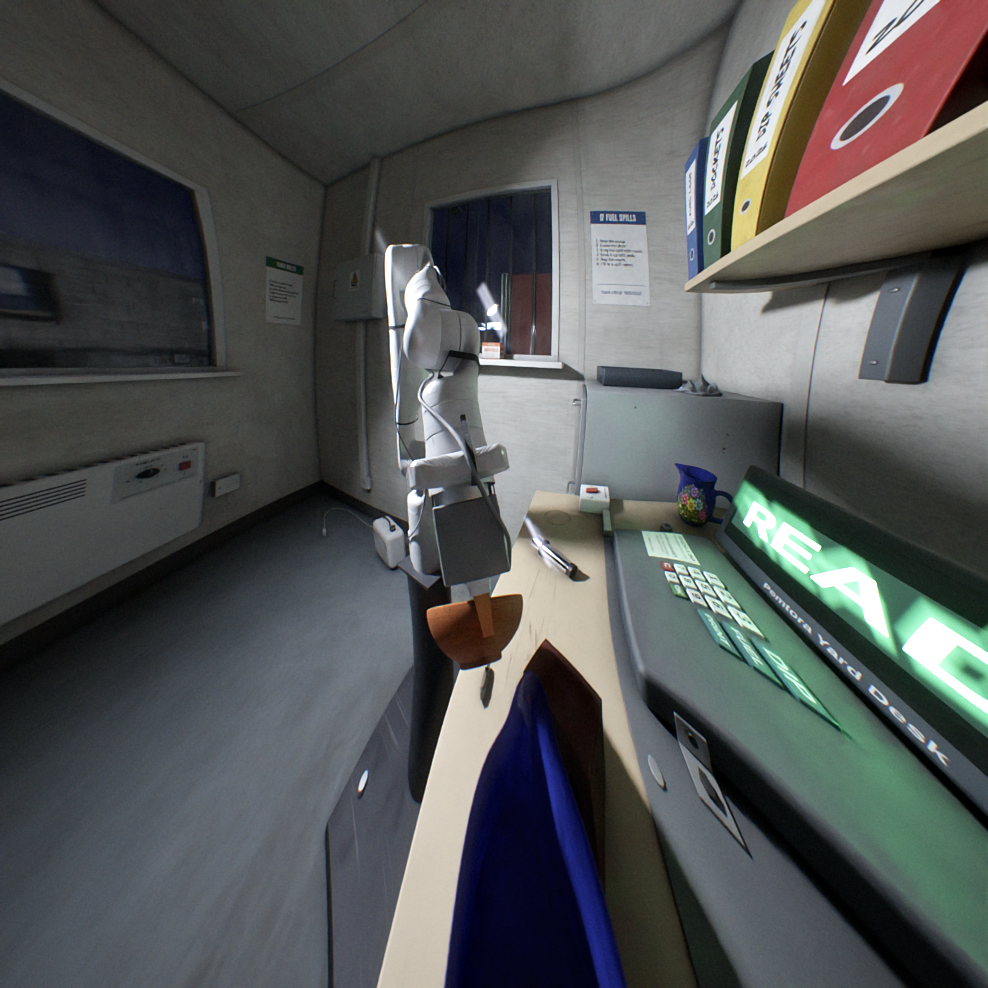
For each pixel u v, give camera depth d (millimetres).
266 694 841
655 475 725
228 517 1409
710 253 504
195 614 1097
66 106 1128
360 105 1243
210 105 1359
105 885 717
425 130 1447
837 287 532
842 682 317
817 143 328
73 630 1178
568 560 473
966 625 283
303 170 1707
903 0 311
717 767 254
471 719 255
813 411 549
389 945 201
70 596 1158
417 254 547
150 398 1184
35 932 716
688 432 686
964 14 278
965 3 280
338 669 855
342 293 1655
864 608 314
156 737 850
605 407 778
